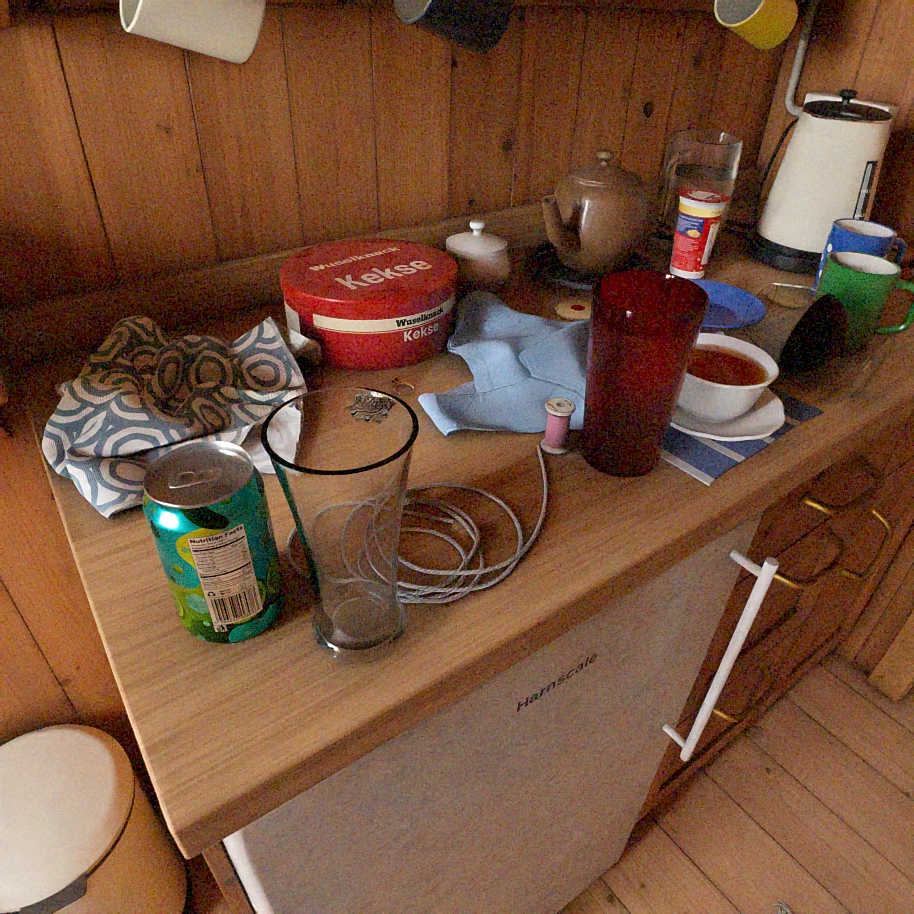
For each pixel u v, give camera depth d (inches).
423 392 25.90
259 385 25.00
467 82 33.04
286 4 26.47
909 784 49.24
